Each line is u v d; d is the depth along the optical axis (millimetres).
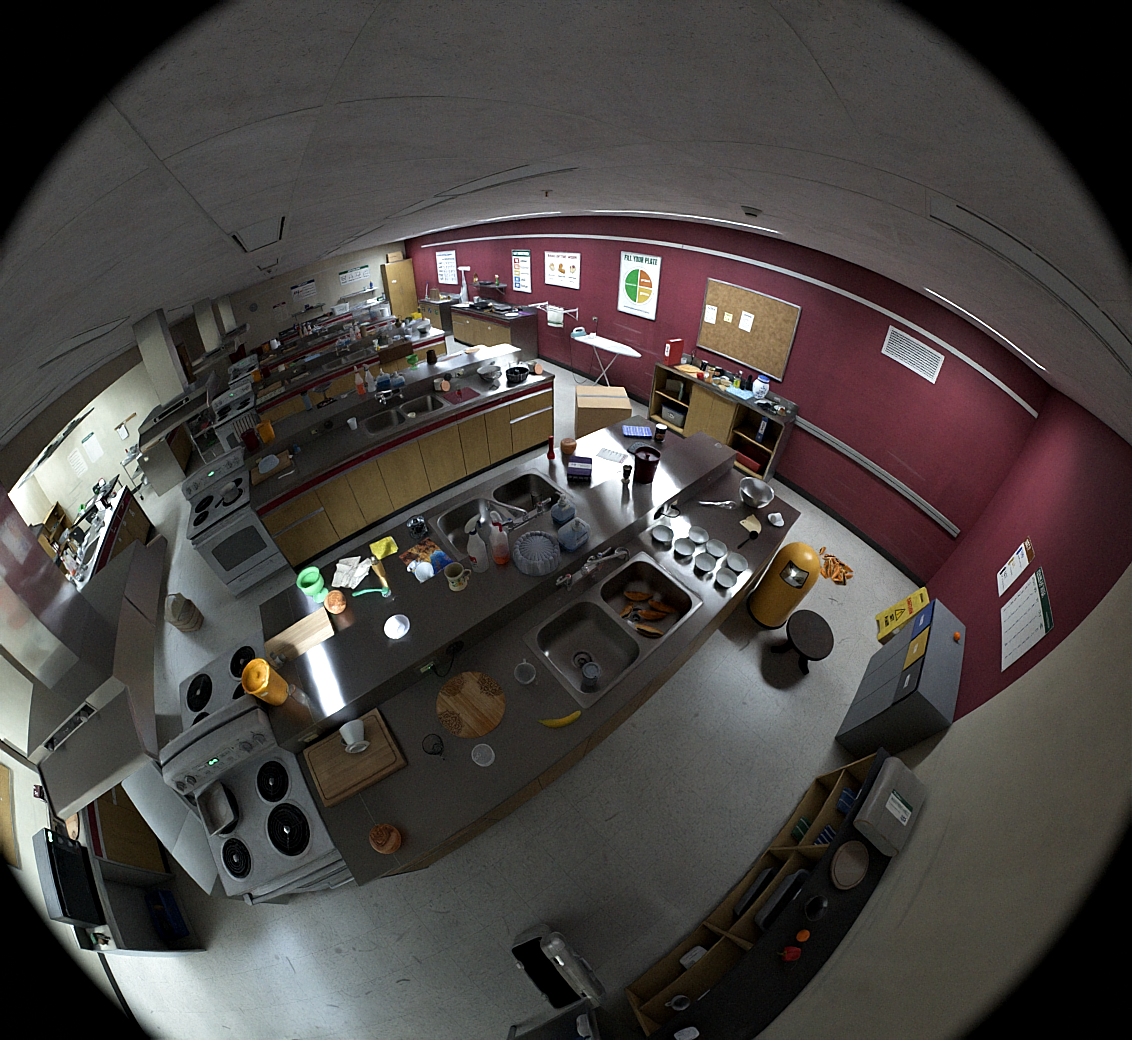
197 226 423
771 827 1641
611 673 1732
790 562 2287
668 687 2389
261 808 972
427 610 1577
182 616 2469
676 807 1820
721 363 3902
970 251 321
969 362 1557
